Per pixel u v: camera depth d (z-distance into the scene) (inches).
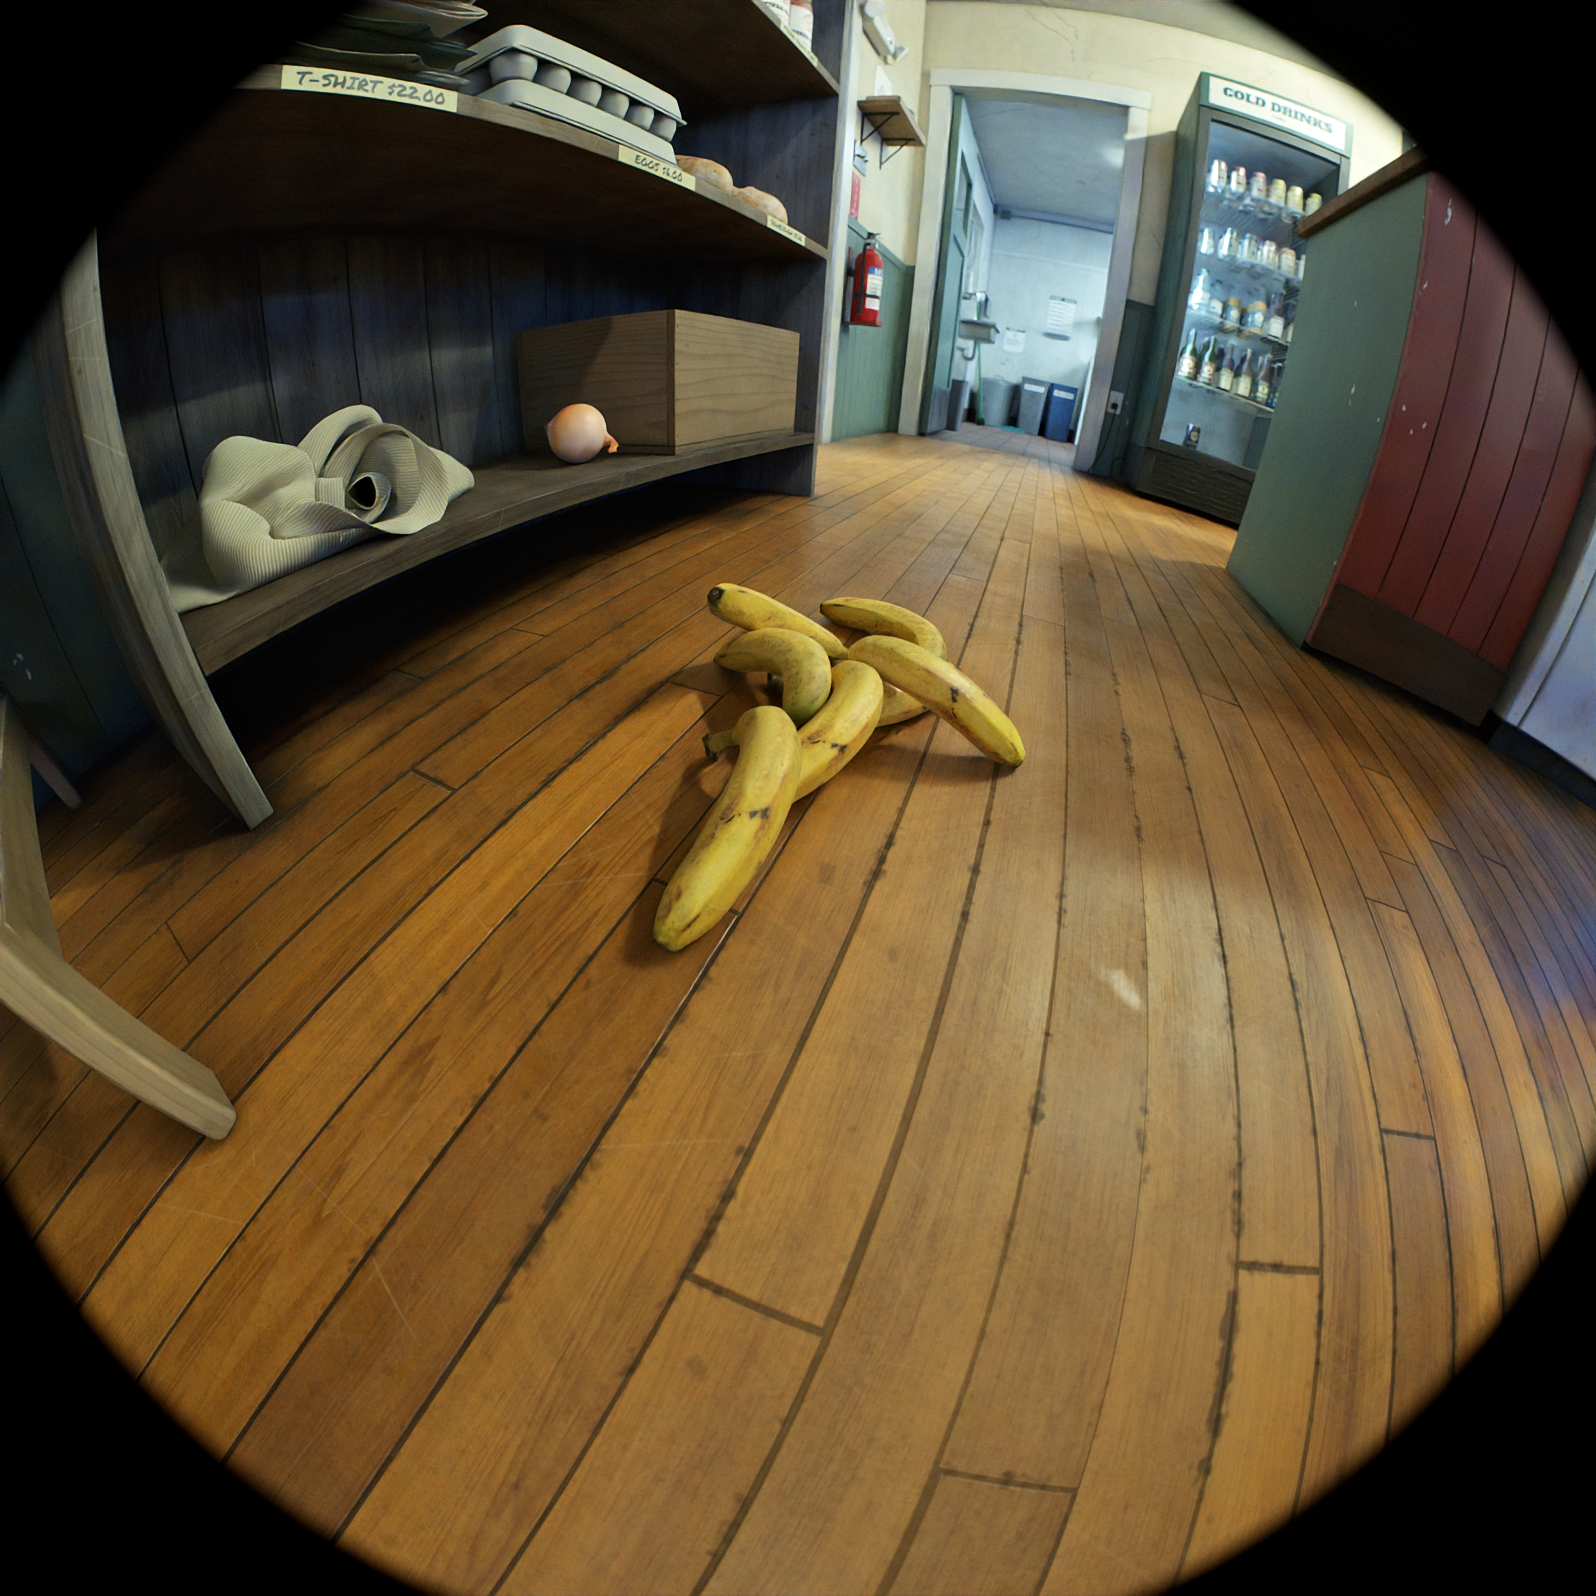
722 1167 7.77
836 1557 3.10
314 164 7.77
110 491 5.95
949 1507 3.63
